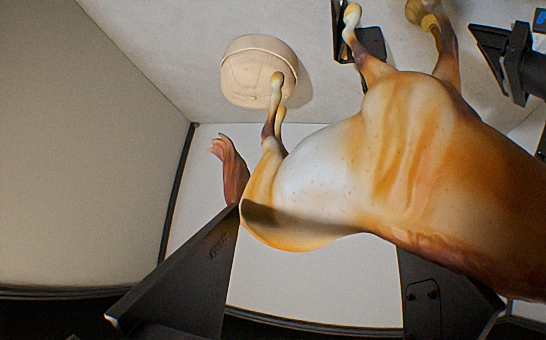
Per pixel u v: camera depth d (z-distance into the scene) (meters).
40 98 0.301
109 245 0.523
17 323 0.868
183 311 0.056
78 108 0.409
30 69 0.257
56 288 0.333
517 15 0.191
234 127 0.867
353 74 0.524
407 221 0.053
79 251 0.421
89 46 0.398
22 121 0.265
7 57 0.192
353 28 0.104
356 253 0.616
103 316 1.998
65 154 0.388
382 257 0.593
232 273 0.678
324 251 0.640
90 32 0.387
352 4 0.101
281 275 0.644
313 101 0.668
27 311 1.138
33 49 0.249
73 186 0.414
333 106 0.675
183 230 0.768
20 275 0.244
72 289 0.380
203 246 0.072
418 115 0.050
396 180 0.055
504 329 1.061
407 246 0.054
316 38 0.438
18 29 0.194
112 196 0.540
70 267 0.387
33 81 0.273
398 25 0.353
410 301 0.065
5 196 0.233
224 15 0.403
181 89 0.684
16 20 0.181
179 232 0.769
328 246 0.643
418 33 0.354
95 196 0.482
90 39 0.394
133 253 0.615
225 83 0.479
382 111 0.062
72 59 0.360
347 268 0.607
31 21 0.217
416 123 0.051
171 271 0.053
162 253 0.735
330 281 0.606
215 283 0.079
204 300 0.069
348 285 0.589
